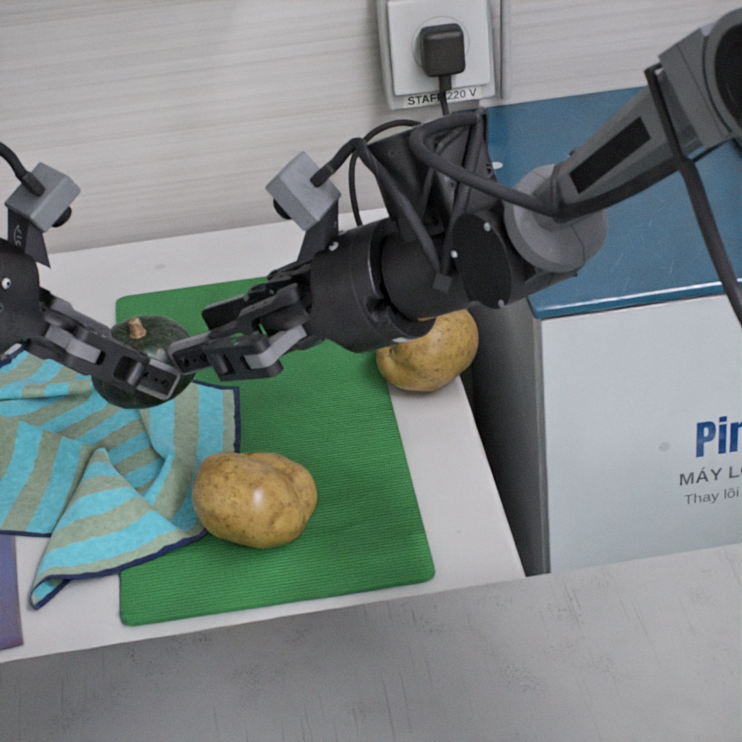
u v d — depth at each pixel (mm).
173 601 1141
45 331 1087
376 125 1584
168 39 1517
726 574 1089
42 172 1098
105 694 1046
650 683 1014
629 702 1002
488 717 1002
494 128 1542
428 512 1203
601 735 982
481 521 1190
